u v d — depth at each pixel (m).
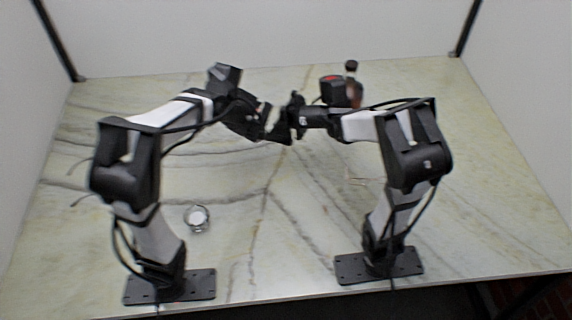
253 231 1.017
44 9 1.196
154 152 0.608
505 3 1.205
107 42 1.305
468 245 0.995
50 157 1.172
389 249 0.729
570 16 0.972
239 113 0.927
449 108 1.309
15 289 0.922
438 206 1.067
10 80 1.031
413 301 1.670
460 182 1.118
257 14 1.287
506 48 1.216
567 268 0.958
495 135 1.233
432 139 0.656
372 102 1.327
